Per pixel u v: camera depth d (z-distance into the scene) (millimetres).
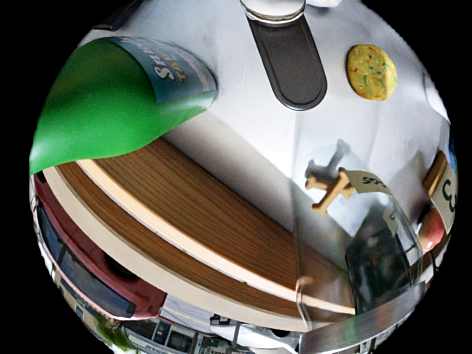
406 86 100
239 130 168
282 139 166
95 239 188
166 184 147
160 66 67
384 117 130
